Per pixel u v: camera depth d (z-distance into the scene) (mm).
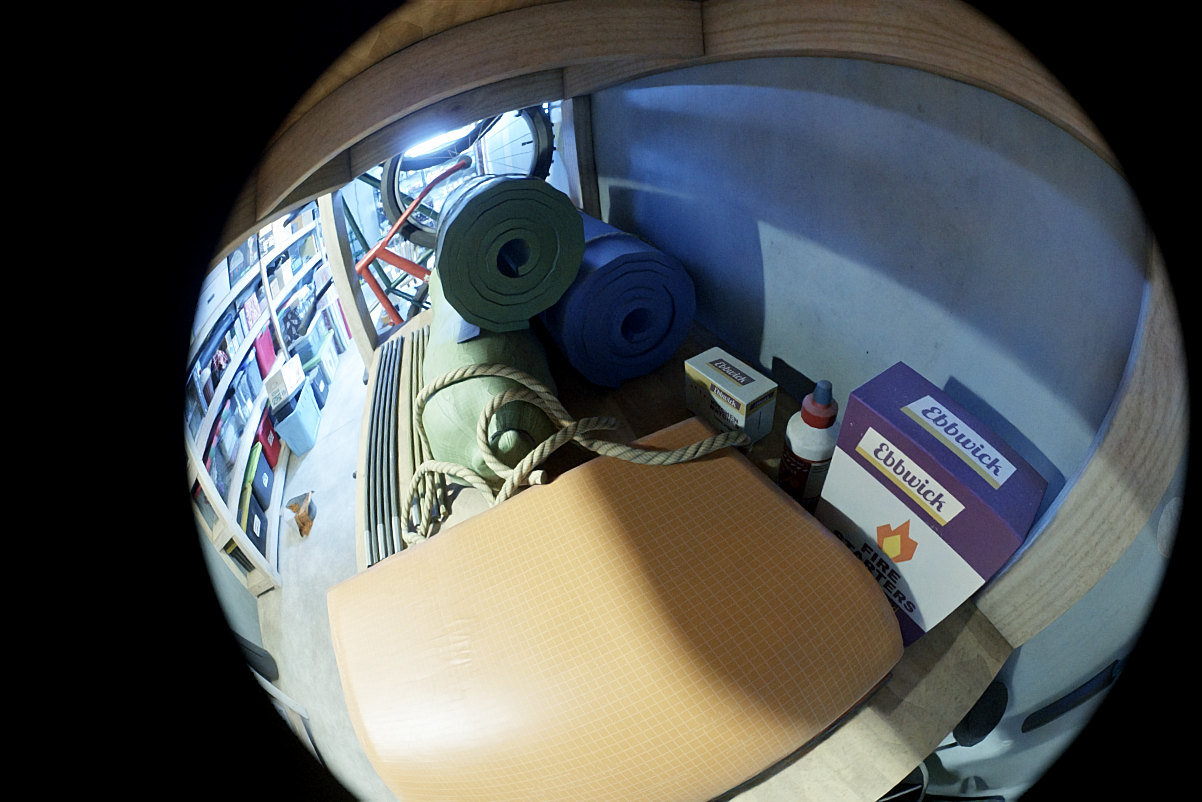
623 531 260
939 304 264
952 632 255
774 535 252
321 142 119
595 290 408
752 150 357
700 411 455
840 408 422
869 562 267
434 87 171
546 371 402
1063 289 152
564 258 363
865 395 224
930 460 189
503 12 143
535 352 395
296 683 677
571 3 168
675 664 190
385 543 331
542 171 891
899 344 318
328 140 125
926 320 282
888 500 229
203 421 542
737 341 550
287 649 838
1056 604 171
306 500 1615
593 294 410
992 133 138
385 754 104
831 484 275
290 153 89
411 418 487
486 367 321
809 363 439
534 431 356
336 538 1575
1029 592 203
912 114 189
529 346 390
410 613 205
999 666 211
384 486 385
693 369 426
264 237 1357
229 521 713
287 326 2090
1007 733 226
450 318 421
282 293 2073
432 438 325
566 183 906
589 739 157
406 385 547
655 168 531
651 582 231
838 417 431
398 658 175
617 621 211
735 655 195
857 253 316
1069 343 163
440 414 315
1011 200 160
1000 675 267
